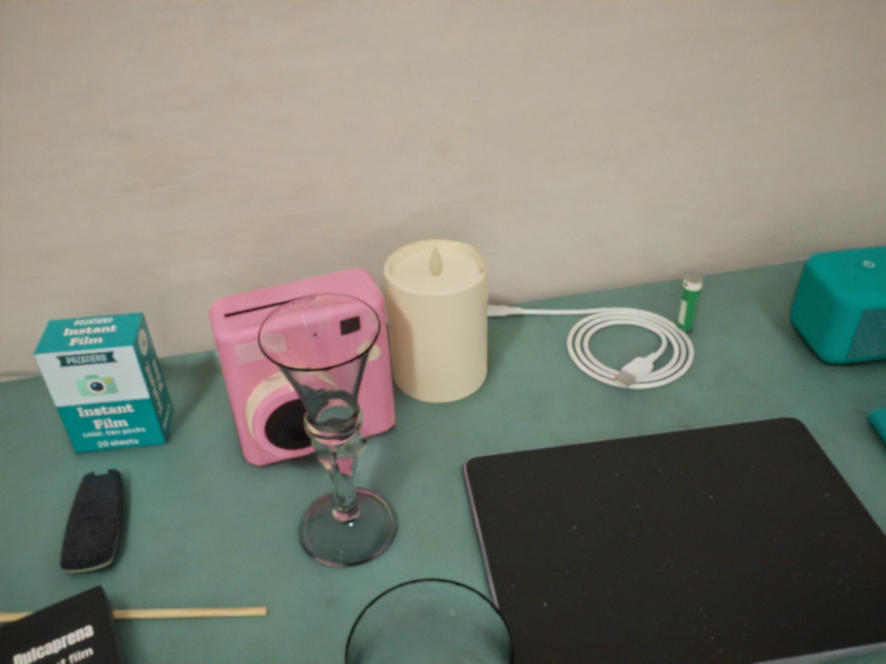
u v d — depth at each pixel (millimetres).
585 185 679
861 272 610
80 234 606
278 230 641
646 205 705
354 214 647
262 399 509
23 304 630
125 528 523
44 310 637
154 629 464
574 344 664
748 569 478
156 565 499
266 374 514
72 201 590
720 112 666
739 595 464
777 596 463
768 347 655
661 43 618
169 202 607
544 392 618
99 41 530
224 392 627
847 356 618
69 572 490
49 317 642
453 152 634
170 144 581
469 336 584
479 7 571
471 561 496
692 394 612
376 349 532
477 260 592
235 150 594
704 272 765
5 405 621
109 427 567
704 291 720
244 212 625
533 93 619
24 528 525
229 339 491
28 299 628
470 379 610
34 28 517
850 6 635
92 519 513
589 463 548
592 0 586
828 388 614
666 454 553
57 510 536
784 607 457
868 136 713
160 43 539
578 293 747
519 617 456
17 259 607
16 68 529
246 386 514
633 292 721
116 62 540
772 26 630
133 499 543
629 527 504
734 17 619
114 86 549
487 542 498
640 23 605
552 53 604
